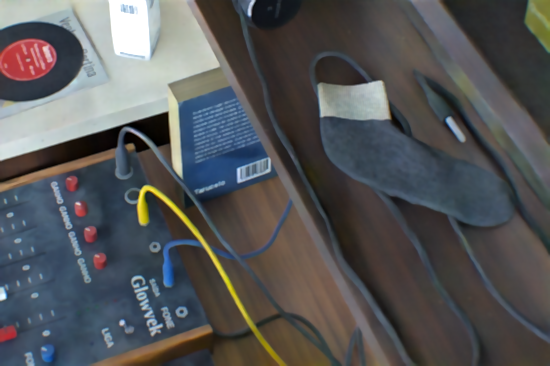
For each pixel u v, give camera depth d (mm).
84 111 1724
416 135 1123
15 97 1742
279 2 1199
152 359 1408
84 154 1772
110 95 1746
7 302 1457
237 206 1617
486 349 957
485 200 1055
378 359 975
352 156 1089
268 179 1649
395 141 1105
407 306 988
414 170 1077
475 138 1118
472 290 997
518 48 615
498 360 949
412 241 1032
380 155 1094
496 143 1112
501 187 1064
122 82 1764
